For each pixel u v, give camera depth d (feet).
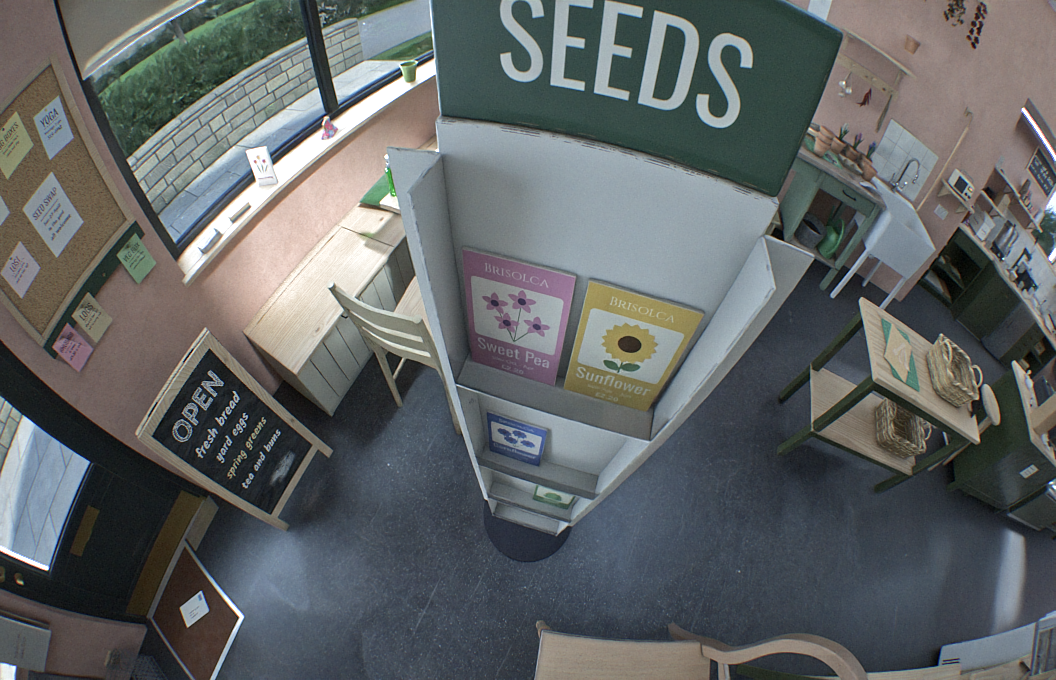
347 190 5.934
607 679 2.500
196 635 3.042
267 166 4.182
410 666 3.527
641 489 5.016
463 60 0.477
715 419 5.622
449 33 0.446
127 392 2.797
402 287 6.324
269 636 3.415
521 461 1.707
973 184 3.864
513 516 2.993
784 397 5.714
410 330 3.355
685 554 4.428
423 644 3.727
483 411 1.462
